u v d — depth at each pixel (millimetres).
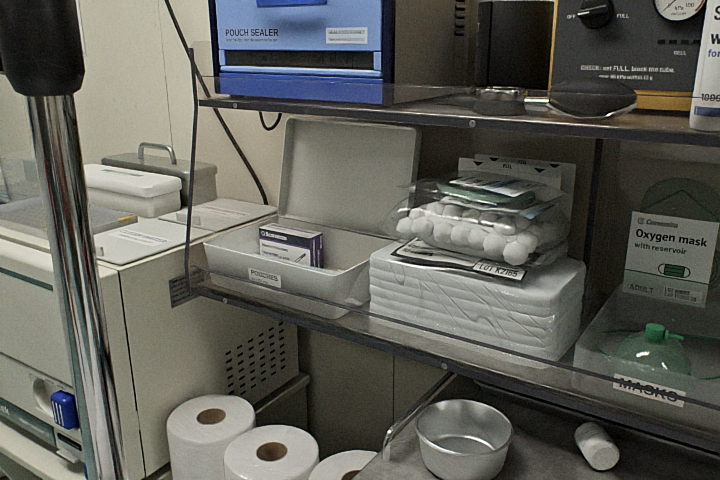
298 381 1396
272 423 1356
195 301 1094
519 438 800
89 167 1356
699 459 748
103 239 1070
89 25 1547
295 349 1362
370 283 893
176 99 1446
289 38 889
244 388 1242
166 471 1111
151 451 1067
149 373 1035
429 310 844
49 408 1123
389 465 752
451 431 799
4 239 1123
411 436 805
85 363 330
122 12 1470
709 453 730
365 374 1347
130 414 1017
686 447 743
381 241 1038
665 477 729
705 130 632
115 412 348
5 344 1123
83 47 1578
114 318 960
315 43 867
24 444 1187
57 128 293
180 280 1056
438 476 723
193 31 1362
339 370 1386
